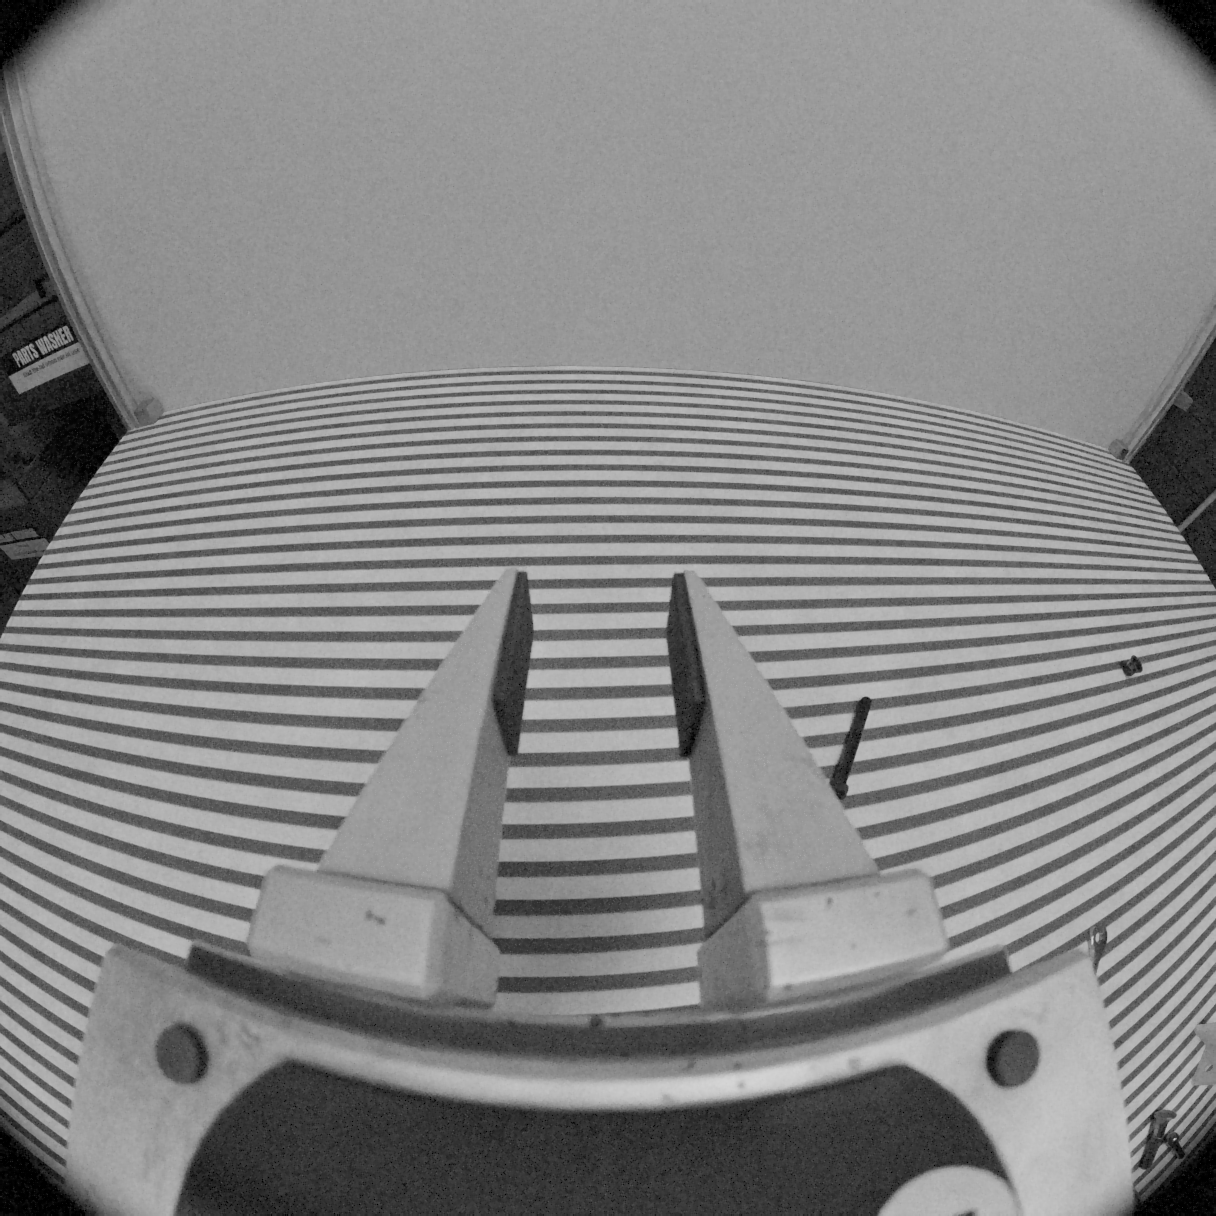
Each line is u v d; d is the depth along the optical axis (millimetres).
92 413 830
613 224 401
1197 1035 115
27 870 172
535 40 246
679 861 251
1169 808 250
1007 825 258
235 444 440
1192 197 217
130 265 318
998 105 244
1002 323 462
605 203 383
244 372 474
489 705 73
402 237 387
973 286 428
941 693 318
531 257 424
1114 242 324
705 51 258
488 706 72
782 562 380
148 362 423
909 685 321
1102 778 273
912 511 432
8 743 221
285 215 339
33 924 151
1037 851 245
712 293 466
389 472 416
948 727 302
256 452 431
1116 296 385
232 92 217
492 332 490
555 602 345
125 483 404
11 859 171
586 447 446
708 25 236
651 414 484
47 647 279
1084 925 207
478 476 416
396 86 262
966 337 487
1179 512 1069
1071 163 266
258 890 215
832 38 232
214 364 455
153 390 457
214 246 340
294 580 342
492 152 331
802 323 493
